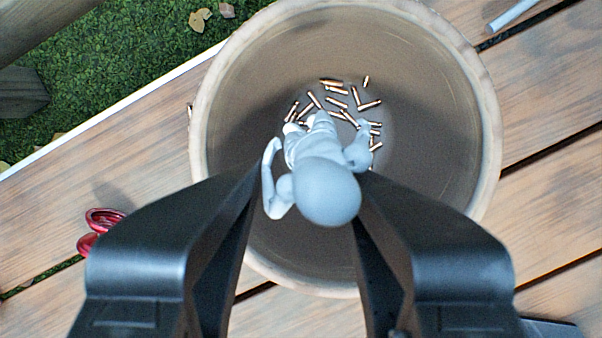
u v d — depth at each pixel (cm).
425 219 8.6
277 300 46.3
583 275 43.2
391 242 8.3
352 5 23.0
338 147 11.2
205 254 8.4
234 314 47.0
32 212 47.1
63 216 46.9
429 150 33.7
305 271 26.9
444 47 23.5
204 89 23.8
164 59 96.4
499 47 40.3
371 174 12.0
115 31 96.5
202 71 43.0
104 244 7.4
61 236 47.3
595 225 42.2
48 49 98.3
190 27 95.0
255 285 46.3
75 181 46.1
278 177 40.1
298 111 41.8
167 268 7.2
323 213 8.8
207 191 10.4
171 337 6.7
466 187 25.8
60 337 49.5
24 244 47.9
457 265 7.1
